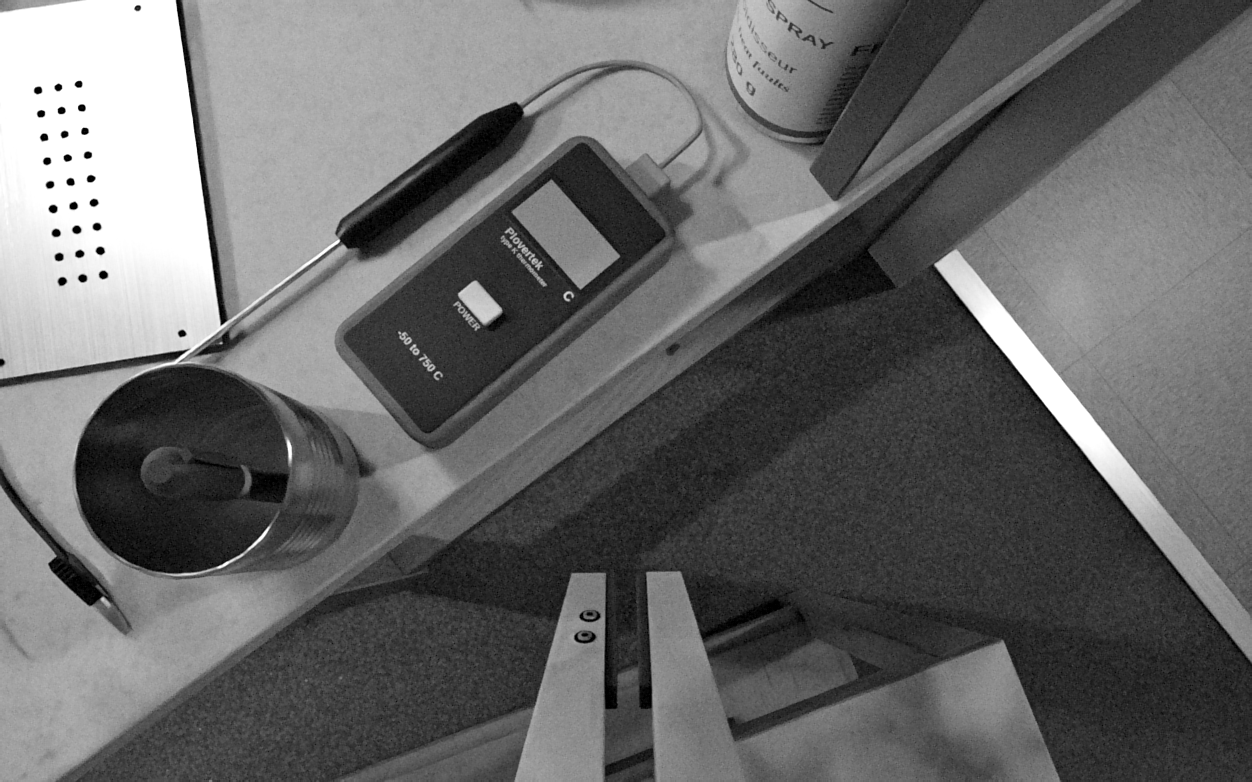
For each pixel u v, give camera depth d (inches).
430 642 47.09
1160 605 48.38
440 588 47.35
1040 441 48.98
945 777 24.02
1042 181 50.30
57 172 16.65
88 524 12.61
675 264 17.02
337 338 15.75
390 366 15.65
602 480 48.10
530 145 17.14
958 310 49.50
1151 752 47.67
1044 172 34.11
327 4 17.27
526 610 47.38
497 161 17.10
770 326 49.11
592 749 5.86
